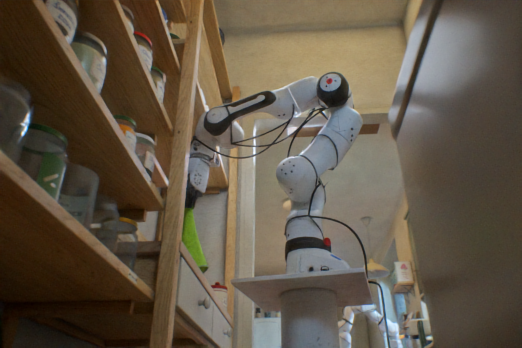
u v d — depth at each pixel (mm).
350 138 1398
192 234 1428
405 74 525
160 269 1041
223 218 2235
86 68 790
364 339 7504
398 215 5111
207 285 1399
